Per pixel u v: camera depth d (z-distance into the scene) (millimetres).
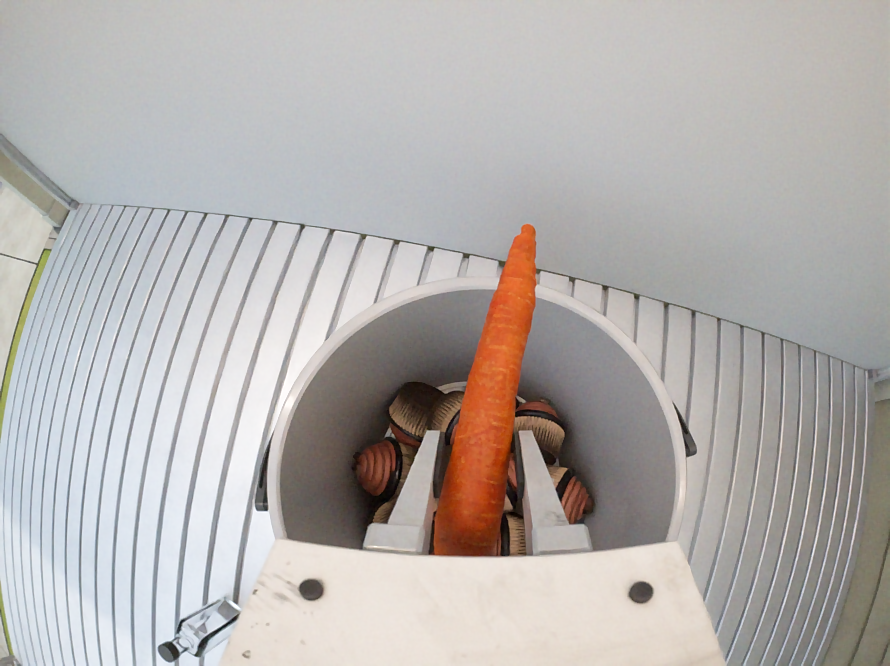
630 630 65
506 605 76
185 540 437
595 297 525
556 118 280
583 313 260
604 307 531
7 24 116
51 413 468
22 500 411
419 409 374
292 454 249
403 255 541
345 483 346
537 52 224
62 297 532
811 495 433
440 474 148
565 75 237
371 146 363
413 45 238
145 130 358
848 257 279
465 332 336
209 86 290
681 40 175
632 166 305
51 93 258
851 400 474
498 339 173
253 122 344
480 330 333
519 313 178
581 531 104
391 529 109
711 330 512
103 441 460
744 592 398
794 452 456
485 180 382
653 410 254
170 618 386
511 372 168
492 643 67
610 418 317
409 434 377
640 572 79
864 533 533
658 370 496
